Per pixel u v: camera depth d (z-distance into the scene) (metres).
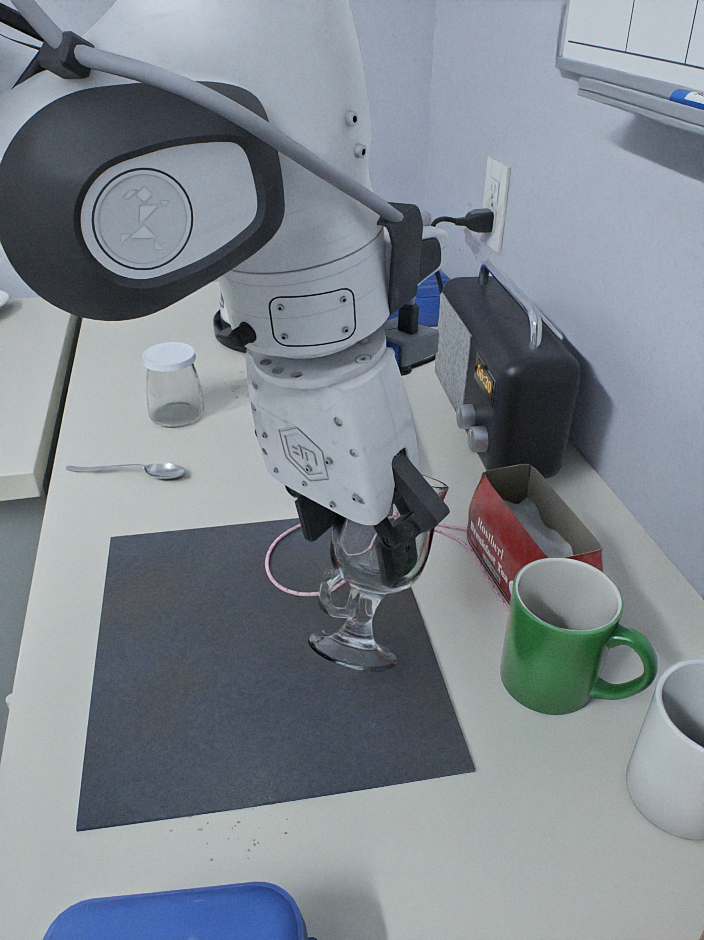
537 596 0.585
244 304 0.358
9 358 1.052
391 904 0.445
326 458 0.419
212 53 0.270
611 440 0.794
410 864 0.466
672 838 0.479
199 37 0.267
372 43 1.148
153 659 0.597
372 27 1.134
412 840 0.479
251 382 0.436
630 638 0.513
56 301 0.283
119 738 0.535
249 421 0.914
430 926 0.434
